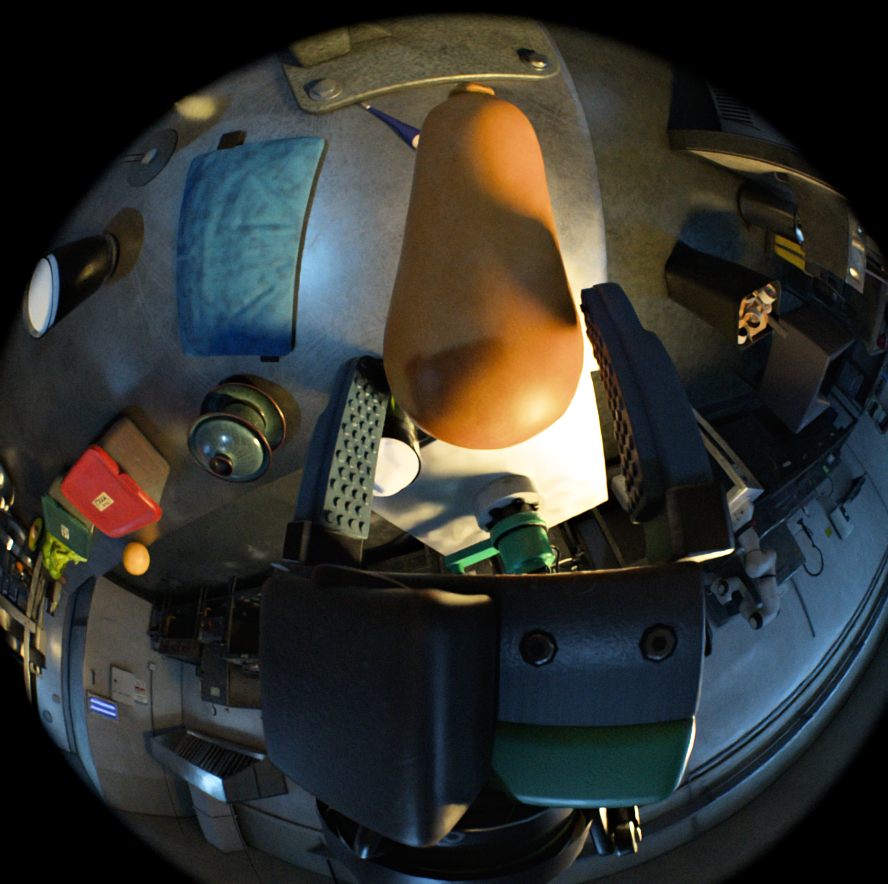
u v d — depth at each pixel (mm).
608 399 58
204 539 1750
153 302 134
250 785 1110
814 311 646
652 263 905
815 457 1320
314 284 196
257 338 202
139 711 1253
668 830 643
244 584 2435
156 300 135
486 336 59
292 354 241
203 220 95
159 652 1841
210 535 1731
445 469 496
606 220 754
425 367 66
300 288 194
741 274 609
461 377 65
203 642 1951
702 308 849
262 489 1528
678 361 1392
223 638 1921
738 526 1068
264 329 197
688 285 835
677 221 706
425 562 2169
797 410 970
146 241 82
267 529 1829
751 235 637
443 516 607
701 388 1603
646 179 562
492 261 52
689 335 1243
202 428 204
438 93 71
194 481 319
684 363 1408
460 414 72
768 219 397
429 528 632
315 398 287
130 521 231
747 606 1040
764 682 1114
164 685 1909
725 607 1446
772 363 1040
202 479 321
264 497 1582
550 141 116
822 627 1018
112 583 1775
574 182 151
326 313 221
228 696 1607
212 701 1560
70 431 151
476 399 68
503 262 52
